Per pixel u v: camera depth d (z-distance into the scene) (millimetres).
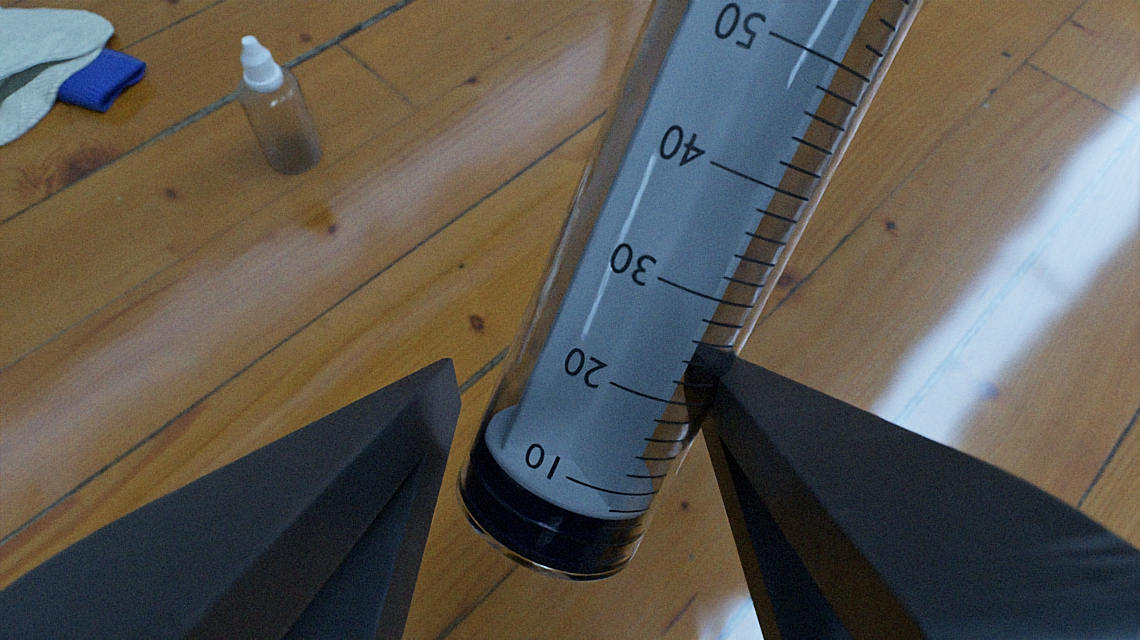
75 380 355
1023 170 452
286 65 469
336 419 97
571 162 439
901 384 374
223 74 463
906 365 380
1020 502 63
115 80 438
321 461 84
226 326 373
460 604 312
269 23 488
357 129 444
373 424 95
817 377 374
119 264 389
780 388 95
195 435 344
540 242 409
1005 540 58
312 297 384
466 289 391
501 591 315
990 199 439
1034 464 356
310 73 466
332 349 369
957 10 528
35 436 340
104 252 392
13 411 346
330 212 412
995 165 453
